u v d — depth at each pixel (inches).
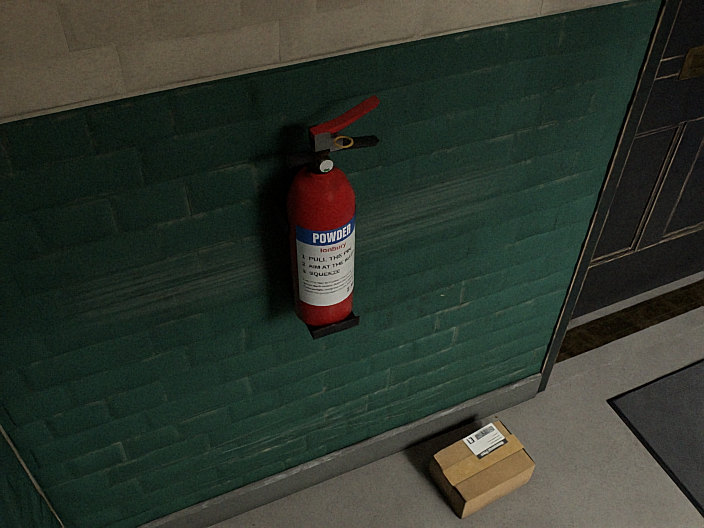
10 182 36.55
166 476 60.45
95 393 49.95
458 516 69.41
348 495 70.90
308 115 41.73
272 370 56.98
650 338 86.73
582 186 57.99
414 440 74.39
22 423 48.90
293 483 69.54
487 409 76.86
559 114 51.01
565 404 79.37
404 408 70.05
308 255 43.30
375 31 39.83
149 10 33.77
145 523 64.03
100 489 57.87
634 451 75.01
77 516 59.14
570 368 83.14
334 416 65.48
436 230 53.82
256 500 68.71
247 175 42.73
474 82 45.50
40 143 35.83
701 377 81.85
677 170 76.07
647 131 69.11
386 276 55.02
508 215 56.36
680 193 79.96
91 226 40.44
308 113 41.68
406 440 73.61
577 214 60.35
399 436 72.35
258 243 46.96
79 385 48.72
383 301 56.95
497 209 55.34
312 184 40.69
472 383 72.62
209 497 65.82
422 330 62.09
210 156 40.76
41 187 37.51
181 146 39.50
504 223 56.99
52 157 36.63
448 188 51.18
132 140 37.89
